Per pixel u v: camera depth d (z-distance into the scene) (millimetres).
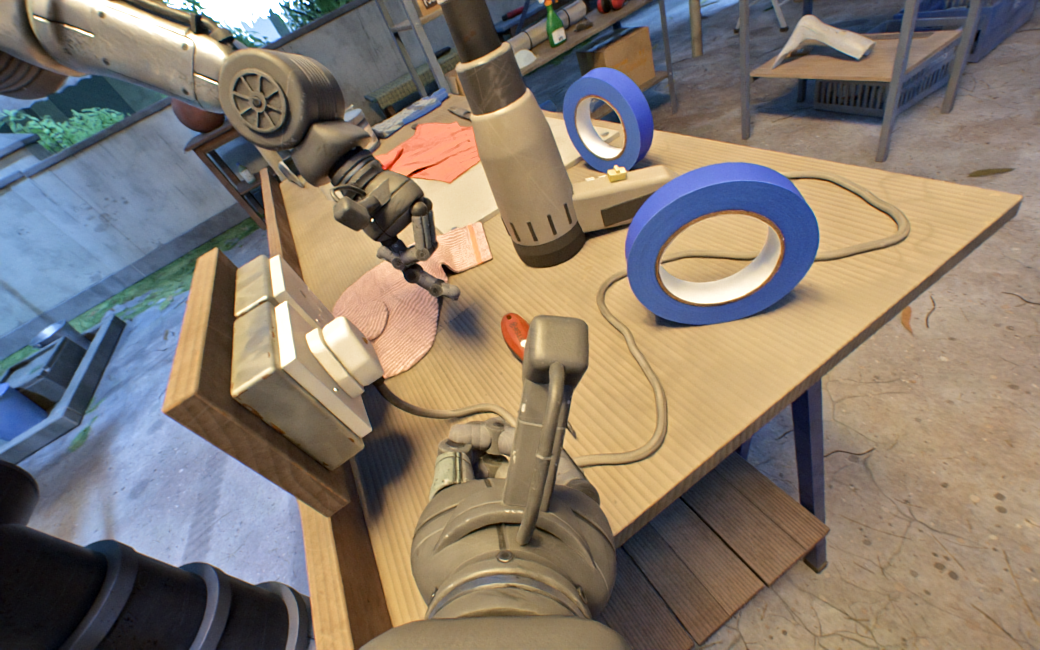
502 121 379
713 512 741
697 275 387
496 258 528
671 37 3393
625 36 2182
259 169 3993
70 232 3577
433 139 955
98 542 392
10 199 3331
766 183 258
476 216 608
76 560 347
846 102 1809
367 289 582
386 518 326
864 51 1502
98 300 3874
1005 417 892
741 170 268
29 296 3647
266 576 1261
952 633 712
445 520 114
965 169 1393
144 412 2205
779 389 287
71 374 2687
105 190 3562
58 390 2568
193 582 421
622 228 478
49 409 2565
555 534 105
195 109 3206
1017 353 967
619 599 702
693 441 283
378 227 326
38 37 276
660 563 717
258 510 1454
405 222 327
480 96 371
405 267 349
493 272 509
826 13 2648
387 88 3785
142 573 378
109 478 1902
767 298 319
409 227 686
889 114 1444
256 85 274
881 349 1082
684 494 778
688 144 555
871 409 994
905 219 339
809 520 685
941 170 1426
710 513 742
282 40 3634
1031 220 1183
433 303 490
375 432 393
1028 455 836
